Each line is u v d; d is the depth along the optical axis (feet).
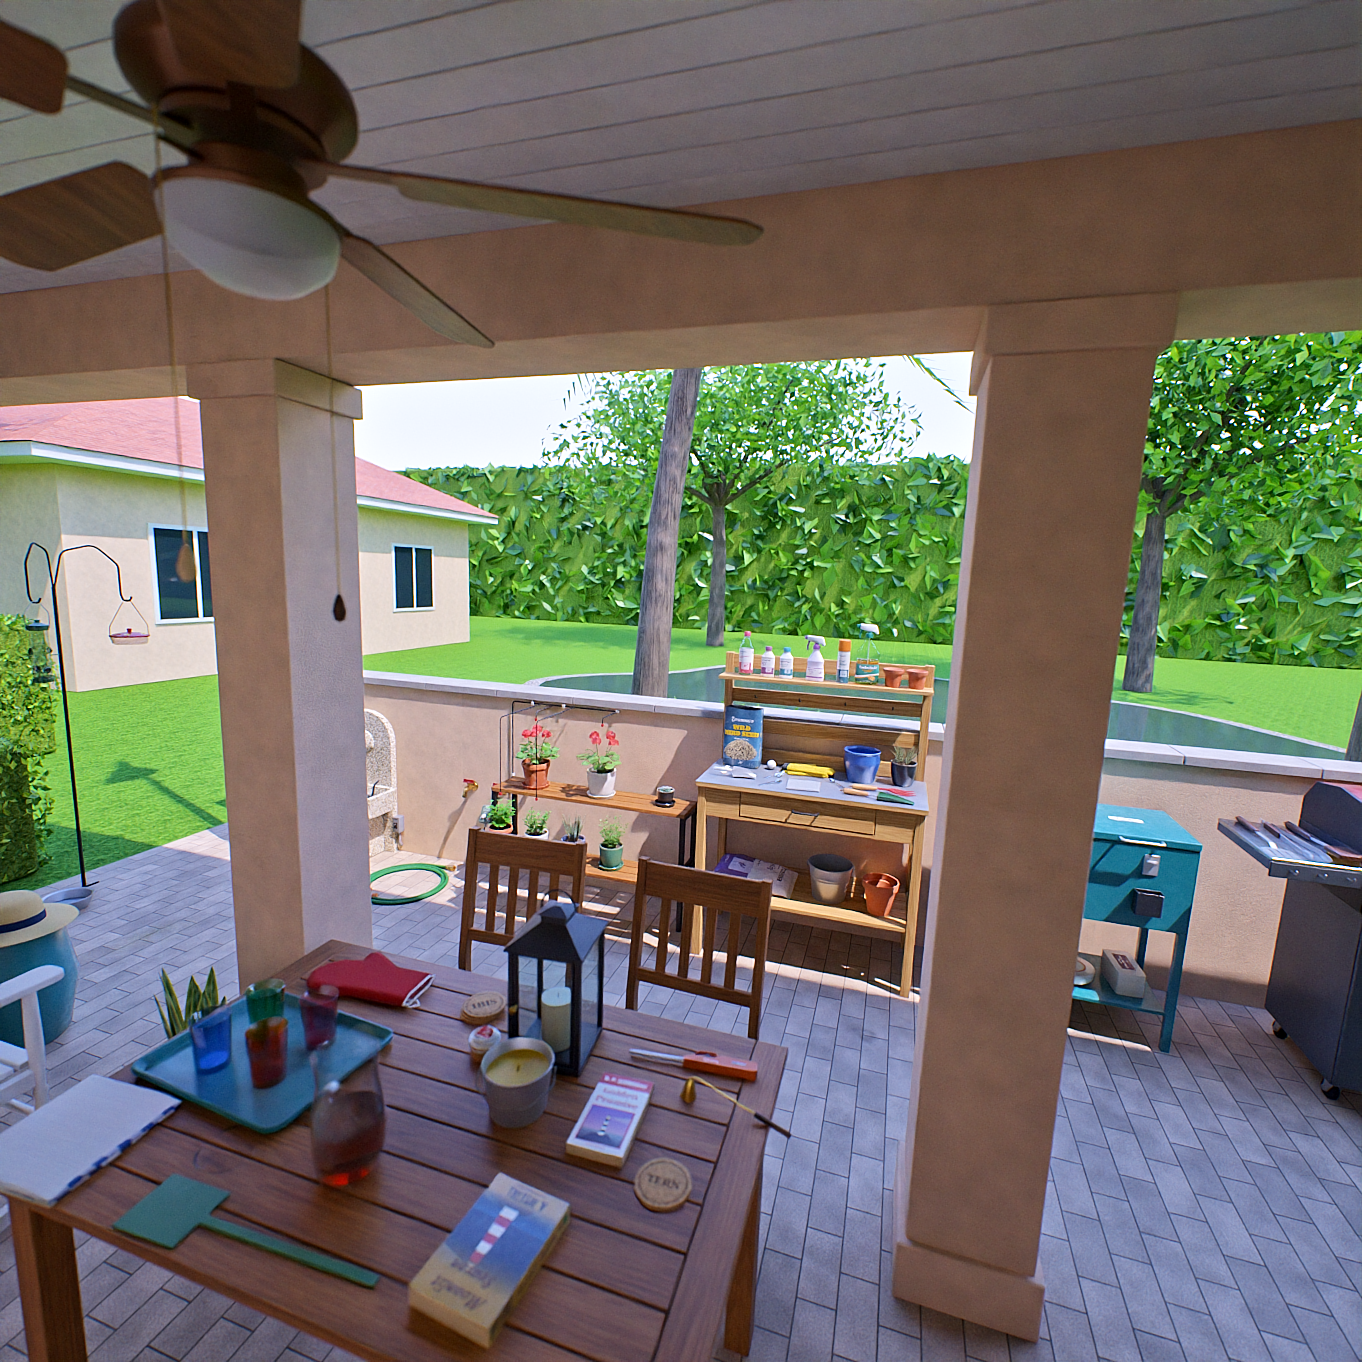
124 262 6.408
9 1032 7.871
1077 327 4.380
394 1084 4.574
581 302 5.409
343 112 2.741
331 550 7.189
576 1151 4.065
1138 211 4.257
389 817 14.008
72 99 4.137
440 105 4.067
